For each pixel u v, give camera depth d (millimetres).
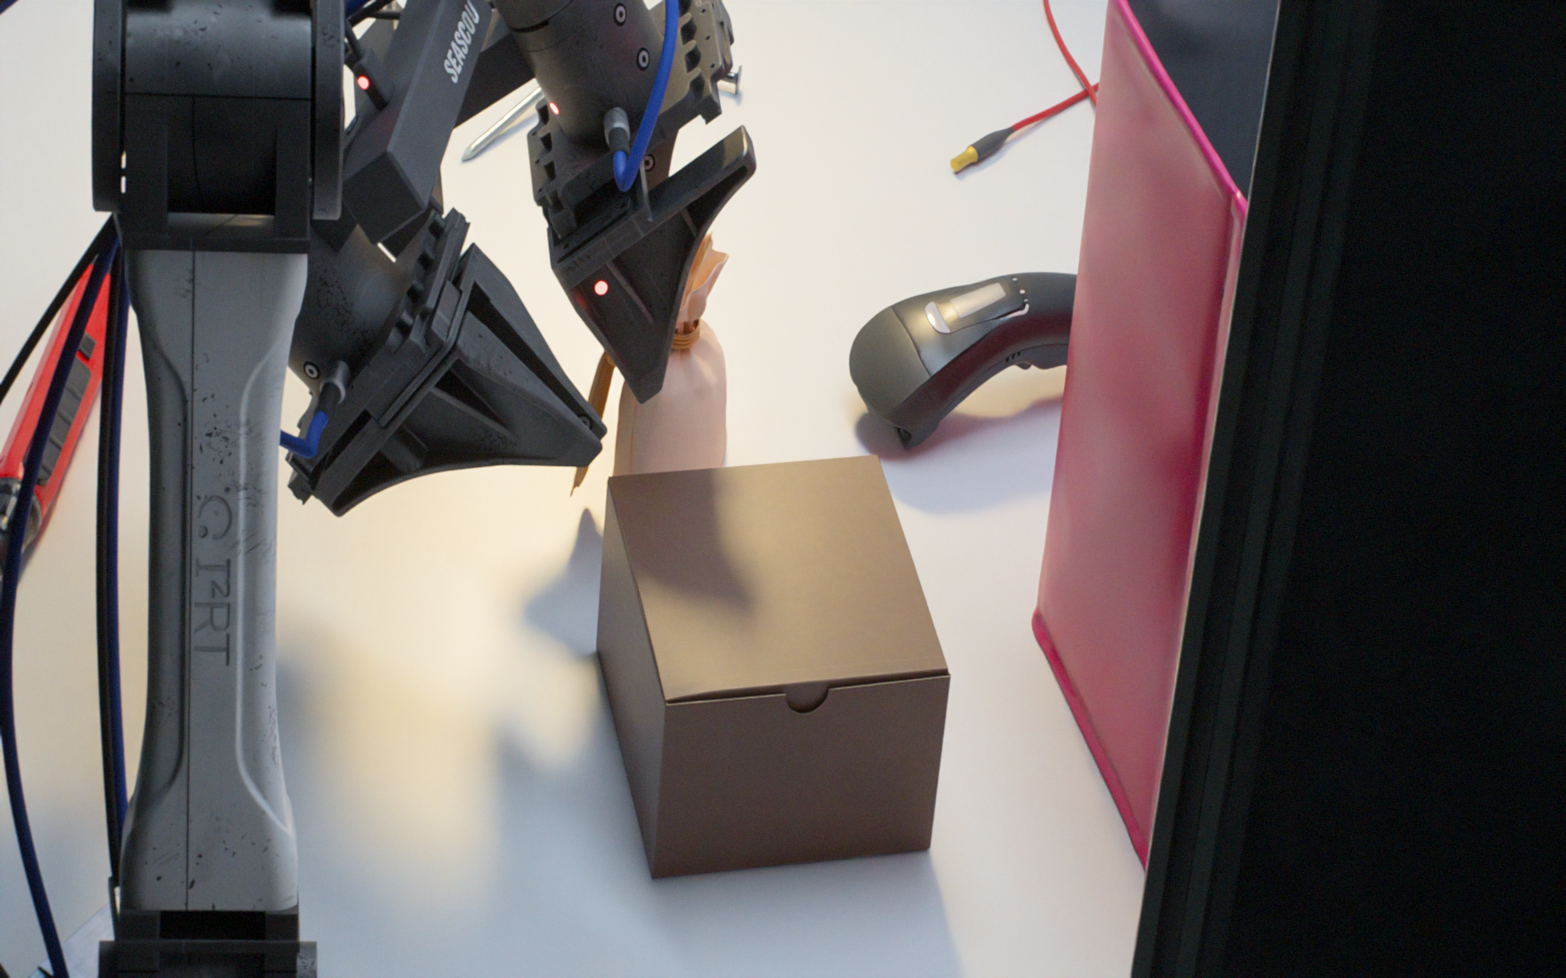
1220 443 931
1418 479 971
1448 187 921
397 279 1728
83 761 1759
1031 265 2084
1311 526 931
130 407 1927
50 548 1852
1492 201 944
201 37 1427
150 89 1420
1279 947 1012
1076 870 1781
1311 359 904
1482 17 902
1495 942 1140
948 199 2115
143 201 1425
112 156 1422
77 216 2024
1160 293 1703
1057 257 2091
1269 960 1009
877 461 1827
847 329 2030
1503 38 915
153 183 1424
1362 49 866
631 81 1805
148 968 1468
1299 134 891
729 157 1797
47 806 1738
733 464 1947
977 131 2161
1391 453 952
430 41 1674
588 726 1810
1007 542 1930
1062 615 1849
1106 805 1812
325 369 1717
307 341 1712
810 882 1758
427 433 1746
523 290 2022
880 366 1958
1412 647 1008
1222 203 1635
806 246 2073
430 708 1807
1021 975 1733
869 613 1751
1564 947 1190
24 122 2073
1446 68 897
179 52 1424
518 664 1833
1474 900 1113
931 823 1770
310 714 1795
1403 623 997
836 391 1994
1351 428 928
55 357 1898
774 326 2025
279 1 1446
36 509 1837
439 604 1855
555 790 1779
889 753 1745
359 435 1730
